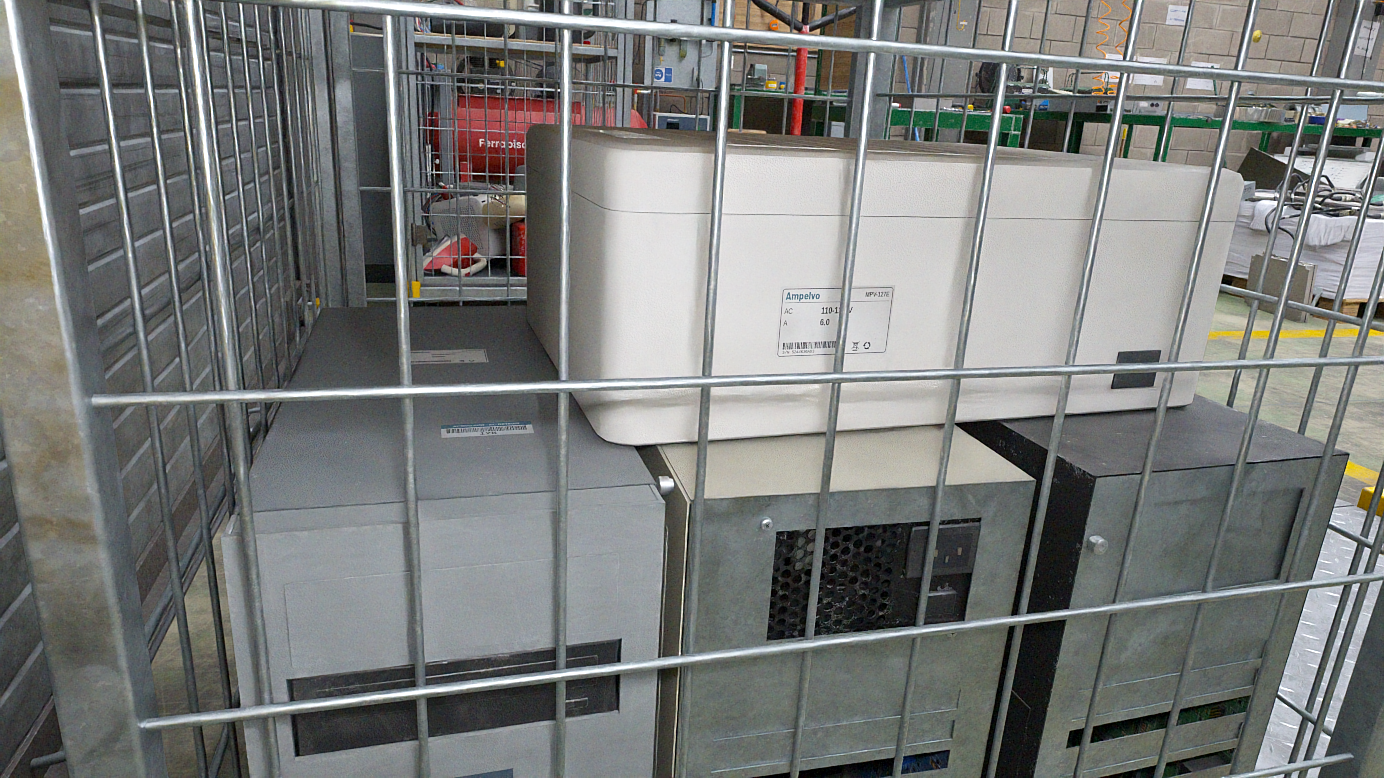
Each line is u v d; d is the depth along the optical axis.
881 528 0.493
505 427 0.501
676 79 6.020
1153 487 0.495
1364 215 0.545
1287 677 1.250
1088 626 0.514
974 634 0.493
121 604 0.313
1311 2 7.698
